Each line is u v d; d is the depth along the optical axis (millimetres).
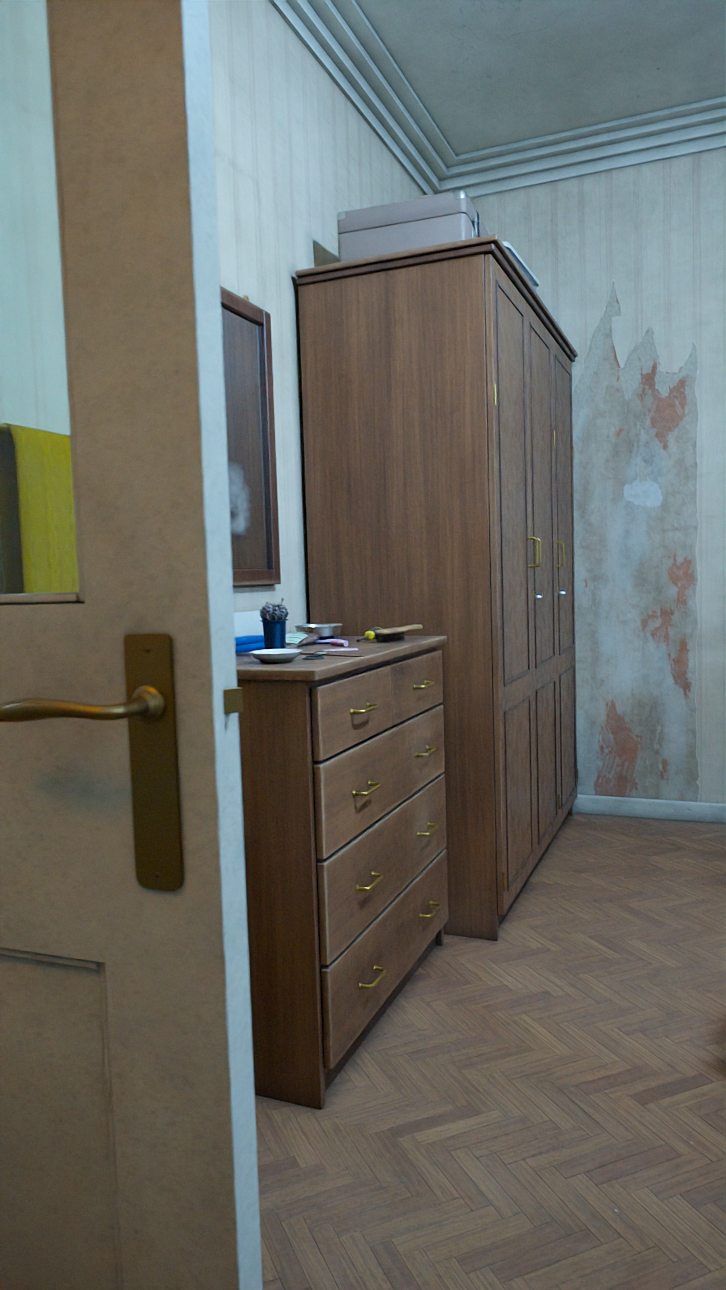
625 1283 1401
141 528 685
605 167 3841
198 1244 723
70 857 736
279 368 2714
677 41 3137
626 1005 2294
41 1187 792
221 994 695
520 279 2867
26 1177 797
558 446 3605
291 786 1846
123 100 659
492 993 2382
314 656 2017
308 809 1835
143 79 652
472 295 2582
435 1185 1640
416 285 2644
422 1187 1636
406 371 2678
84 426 696
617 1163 1685
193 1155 717
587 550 4020
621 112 3613
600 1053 2069
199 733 682
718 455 3777
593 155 3826
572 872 3315
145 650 686
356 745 2035
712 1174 1646
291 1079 1906
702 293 3749
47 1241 795
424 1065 2042
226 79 2424
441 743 2616
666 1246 1475
